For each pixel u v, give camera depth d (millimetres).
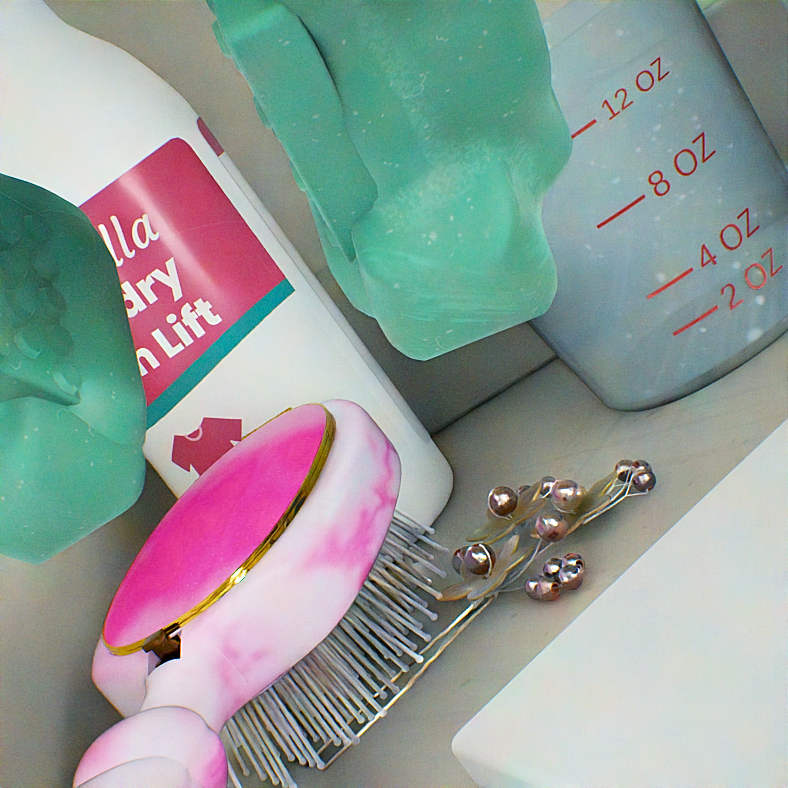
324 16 121
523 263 140
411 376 610
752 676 280
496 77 132
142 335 493
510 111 137
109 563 562
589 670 320
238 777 444
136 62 508
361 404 513
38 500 149
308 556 392
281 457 430
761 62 556
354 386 513
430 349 145
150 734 351
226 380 496
